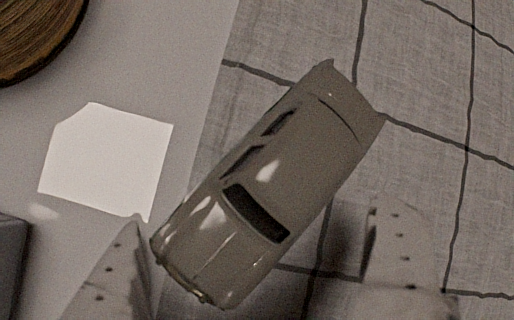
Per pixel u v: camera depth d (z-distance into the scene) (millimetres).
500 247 173
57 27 115
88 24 133
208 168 138
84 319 66
